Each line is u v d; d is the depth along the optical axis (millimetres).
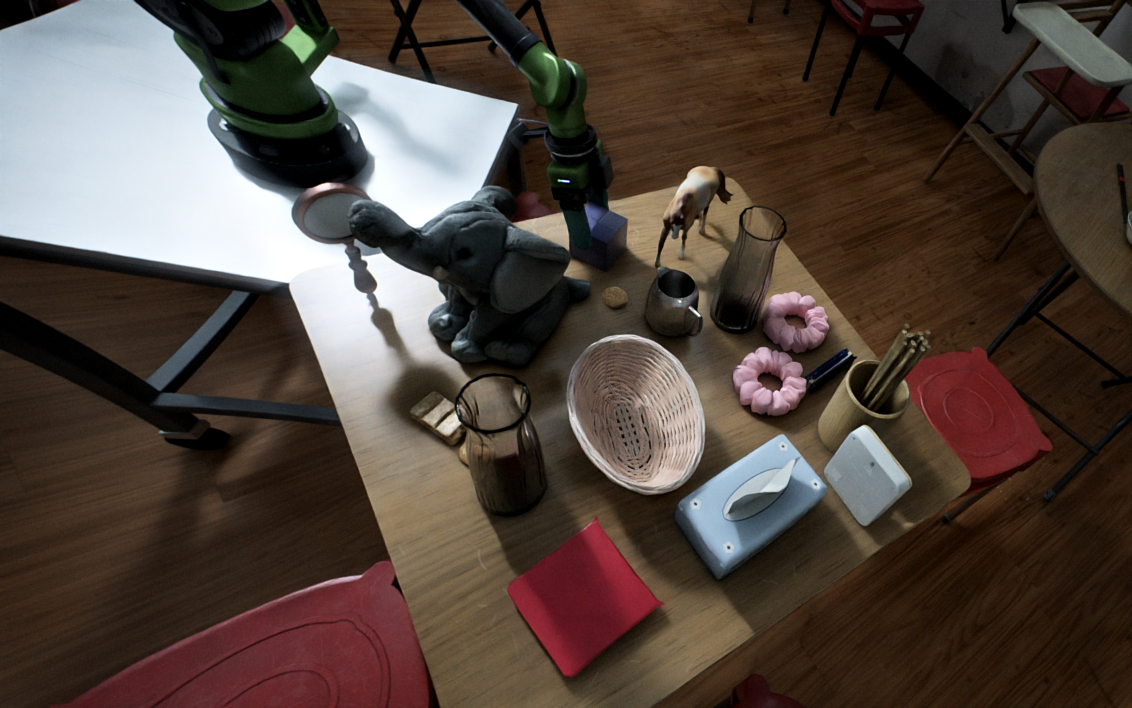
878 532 843
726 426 879
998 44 2675
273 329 1585
